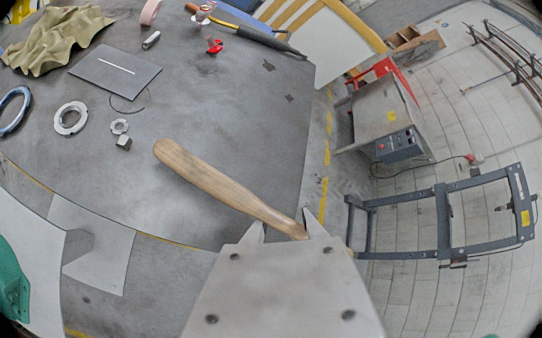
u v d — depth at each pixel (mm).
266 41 429
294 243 122
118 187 187
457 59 1561
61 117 144
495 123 1060
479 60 1223
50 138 135
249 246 123
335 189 1781
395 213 1824
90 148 174
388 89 1553
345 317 55
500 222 800
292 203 336
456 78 1576
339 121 2237
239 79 355
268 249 118
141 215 195
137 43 240
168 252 850
